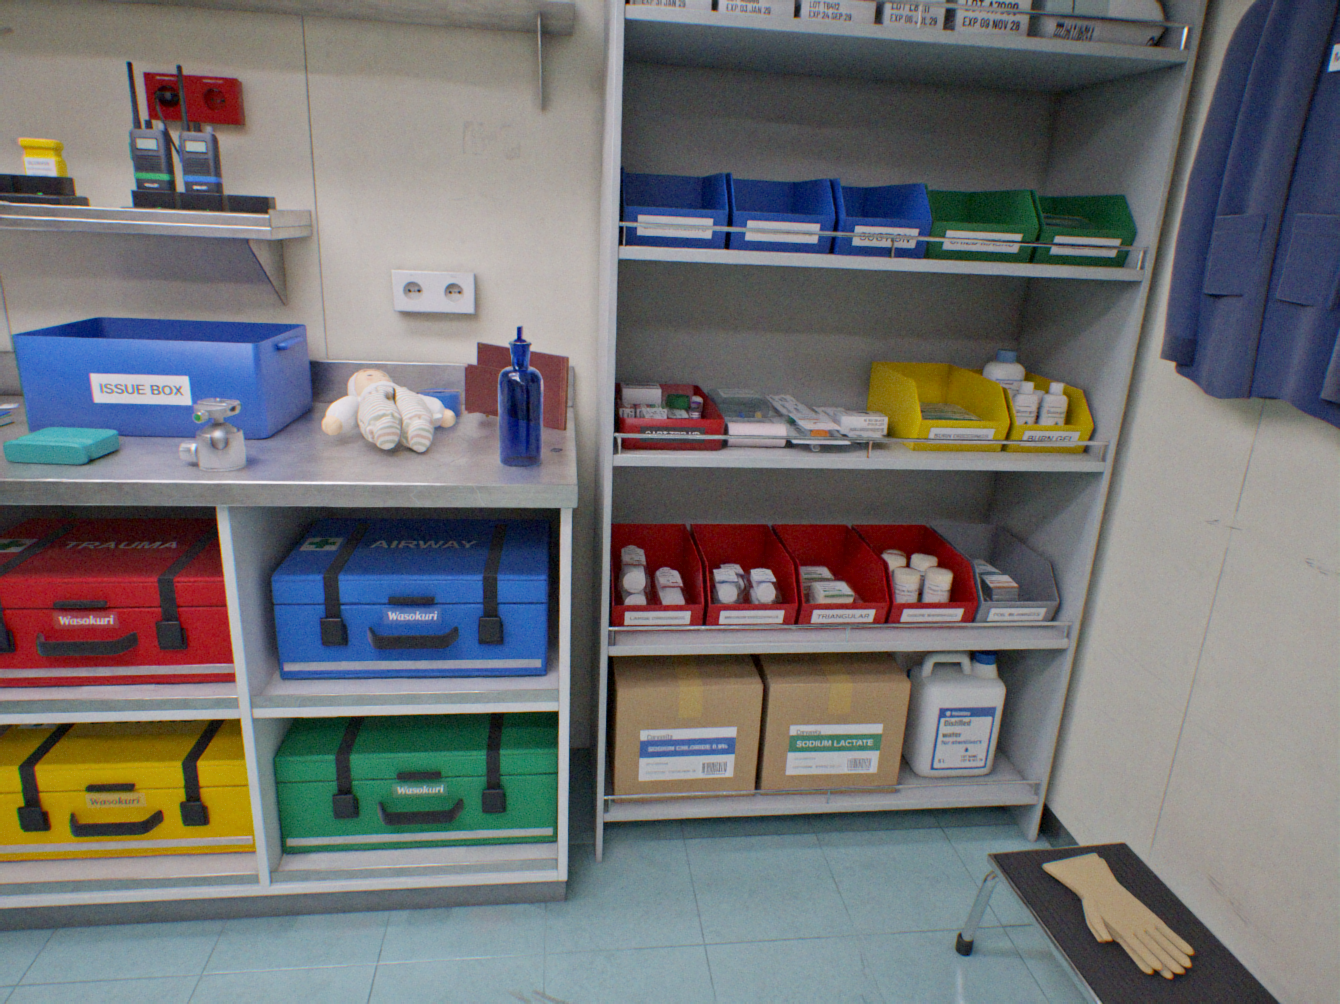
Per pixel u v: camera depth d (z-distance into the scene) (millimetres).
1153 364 1637
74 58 1649
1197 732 1517
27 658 1492
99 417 1529
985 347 2033
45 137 1682
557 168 1810
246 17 1662
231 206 1613
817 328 1971
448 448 1570
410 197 1793
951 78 1760
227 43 1671
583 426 1982
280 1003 1485
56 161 1569
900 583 1846
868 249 1563
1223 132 1348
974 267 1555
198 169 1592
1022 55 1499
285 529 1662
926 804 1903
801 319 1960
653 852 1881
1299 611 1310
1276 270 1253
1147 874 1552
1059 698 1859
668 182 1771
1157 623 1620
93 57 1652
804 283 1937
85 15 1630
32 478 1299
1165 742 1597
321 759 1607
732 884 1802
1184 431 1554
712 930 1683
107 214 1495
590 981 1558
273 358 1590
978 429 1701
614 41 1383
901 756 2056
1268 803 1365
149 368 1511
